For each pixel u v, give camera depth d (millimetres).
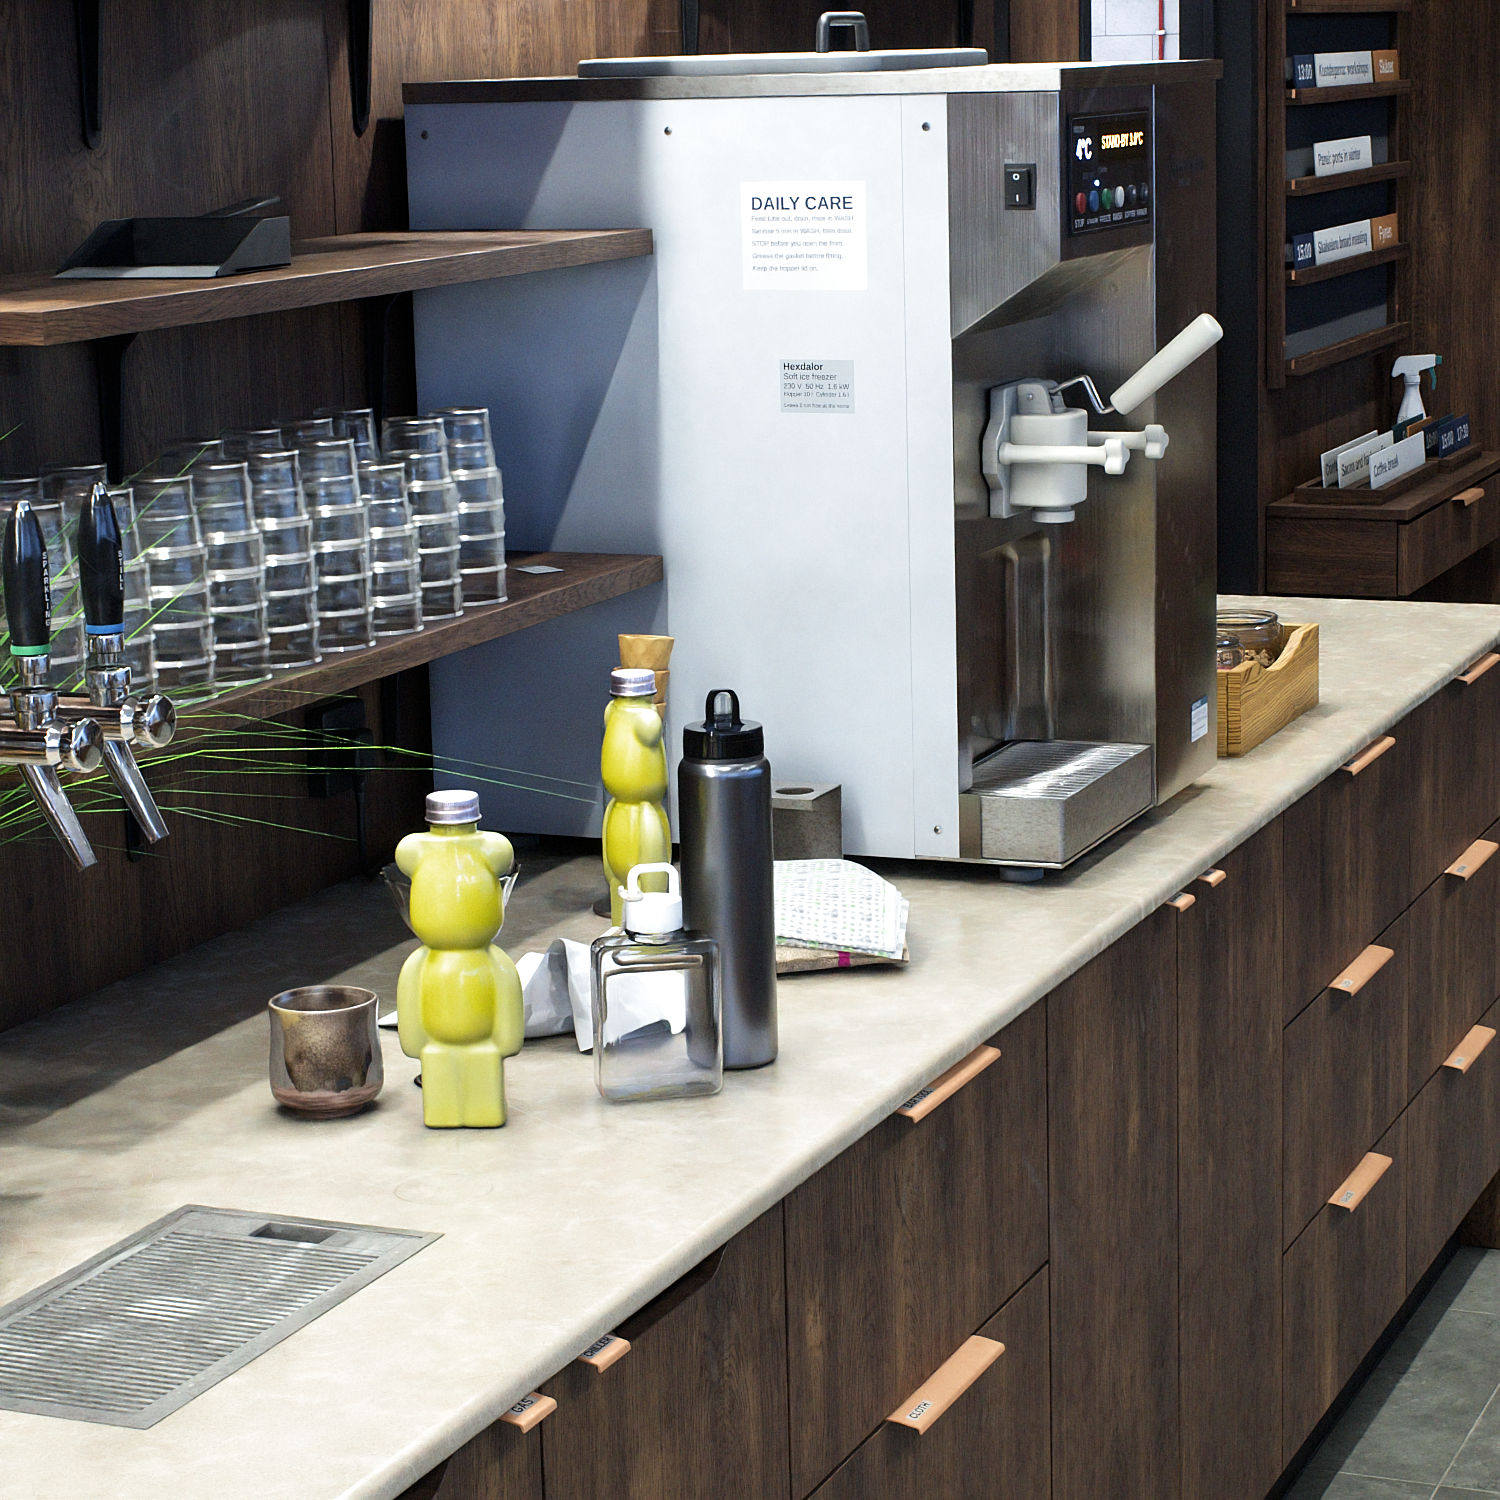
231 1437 2119
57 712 2297
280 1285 2386
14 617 2199
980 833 3436
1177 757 3725
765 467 3448
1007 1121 3110
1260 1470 3965
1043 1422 3246
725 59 3444
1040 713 3680
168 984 3157
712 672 3509
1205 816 3720
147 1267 2425
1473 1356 4755
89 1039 2987
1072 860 3433
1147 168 3518
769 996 2847
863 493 3414
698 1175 2586
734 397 3447
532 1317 2306
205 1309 2340
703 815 2807
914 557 3405
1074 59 5466
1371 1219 4396
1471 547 7017
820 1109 2737
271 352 3360
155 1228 2497
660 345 3467
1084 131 3333
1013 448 3433
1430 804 4581
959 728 3423
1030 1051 3158
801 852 3470
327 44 3426
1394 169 7138
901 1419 2877
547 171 3479
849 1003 3036
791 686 3479
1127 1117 3436
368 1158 2646
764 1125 2701
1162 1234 3566
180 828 3257
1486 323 7344
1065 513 3485
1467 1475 4366
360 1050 2734
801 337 3409
